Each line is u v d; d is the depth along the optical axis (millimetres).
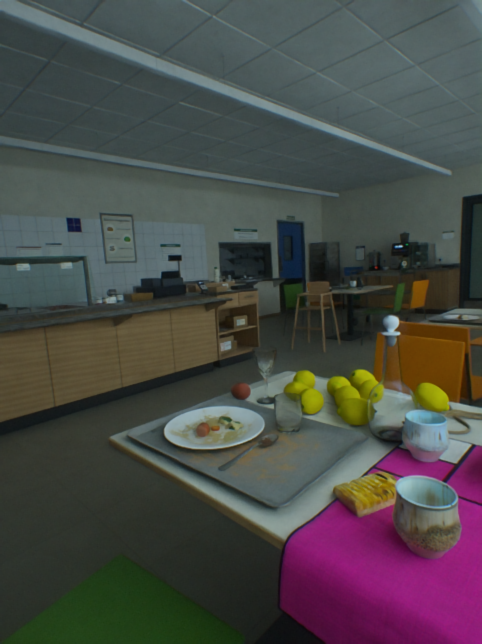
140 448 989
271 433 1018
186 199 6859
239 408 1150
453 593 520
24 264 3041
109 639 785
